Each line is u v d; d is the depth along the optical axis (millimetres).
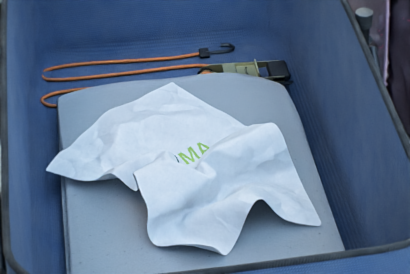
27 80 1817
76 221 1535
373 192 1438
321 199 1563
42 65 1893
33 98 1815
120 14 1905
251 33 1951
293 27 1877
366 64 1410
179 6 1913
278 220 1518
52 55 1913
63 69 1896
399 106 2181
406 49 2094
